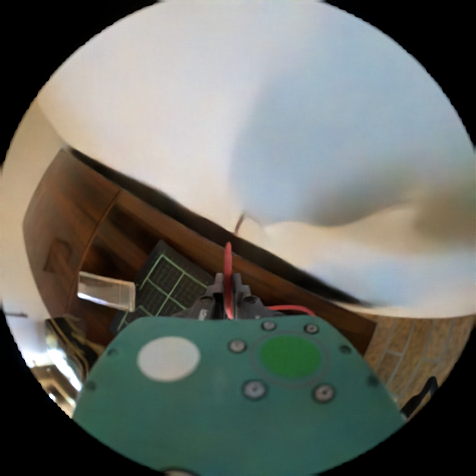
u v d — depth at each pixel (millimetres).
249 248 319
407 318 192
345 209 91
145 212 248
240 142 87
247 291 115
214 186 156
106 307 190
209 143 99
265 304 235
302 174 87
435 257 52
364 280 171
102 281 180
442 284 55
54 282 165
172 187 214
